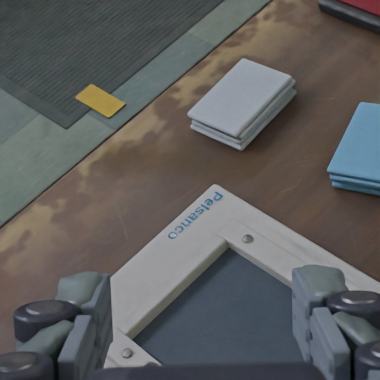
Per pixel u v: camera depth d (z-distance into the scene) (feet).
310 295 0.766
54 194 2.029
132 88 6.938
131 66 7.093
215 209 1.844
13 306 1.853
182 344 1.651
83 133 6.744
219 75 2.153
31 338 0.723
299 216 1.826
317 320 0.713
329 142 1.934
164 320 1.693
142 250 1.821
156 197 1.951
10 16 7.901
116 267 1.854
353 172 1.796
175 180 1.969
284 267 1.675
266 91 2.001
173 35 7.215
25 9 7.916
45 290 1.859
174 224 1.844
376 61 2.057
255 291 1.687
